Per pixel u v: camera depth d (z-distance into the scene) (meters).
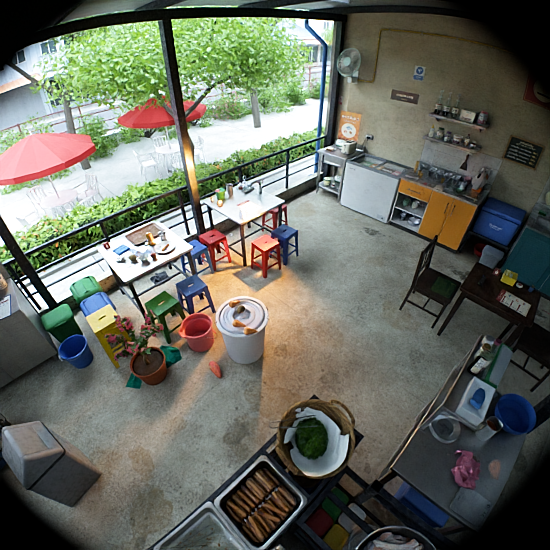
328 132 5.261
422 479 1.434
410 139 4.389
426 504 1.700
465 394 1.392
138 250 3.163
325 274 3.929
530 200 3.548
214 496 1.364
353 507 1.620
